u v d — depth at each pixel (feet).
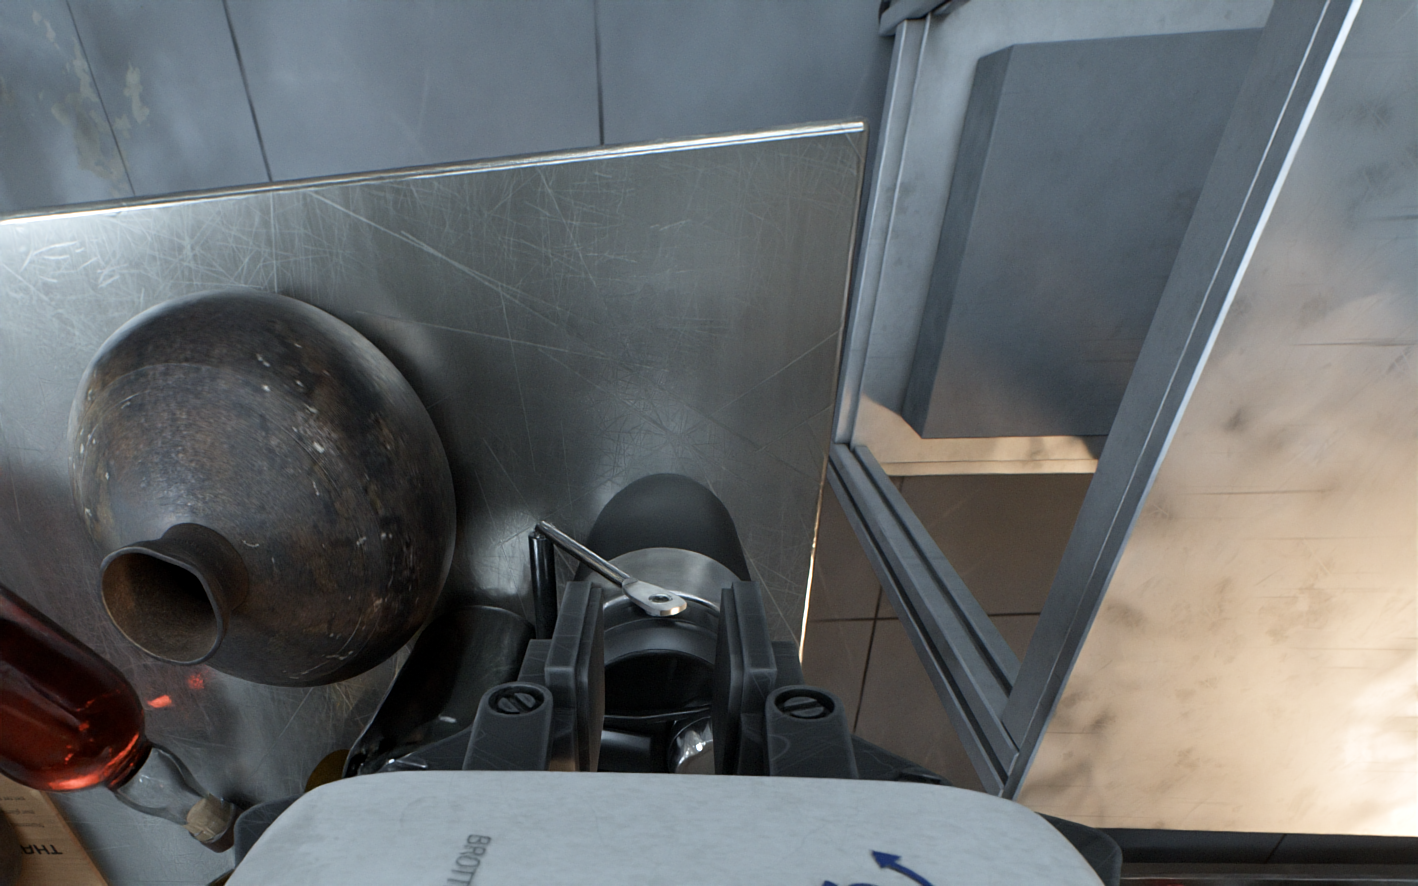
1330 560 1.108
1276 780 1.354
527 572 1.279
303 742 1.559
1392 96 0.804
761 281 0.993
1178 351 1.022
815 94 2.756
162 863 1.839
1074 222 2.314
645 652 0.745
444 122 2.898
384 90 2.855
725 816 0.283
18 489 1.268
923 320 2.747
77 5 2.783
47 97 2.958
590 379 1.085
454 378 1.100
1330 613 1.157
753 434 1.112
